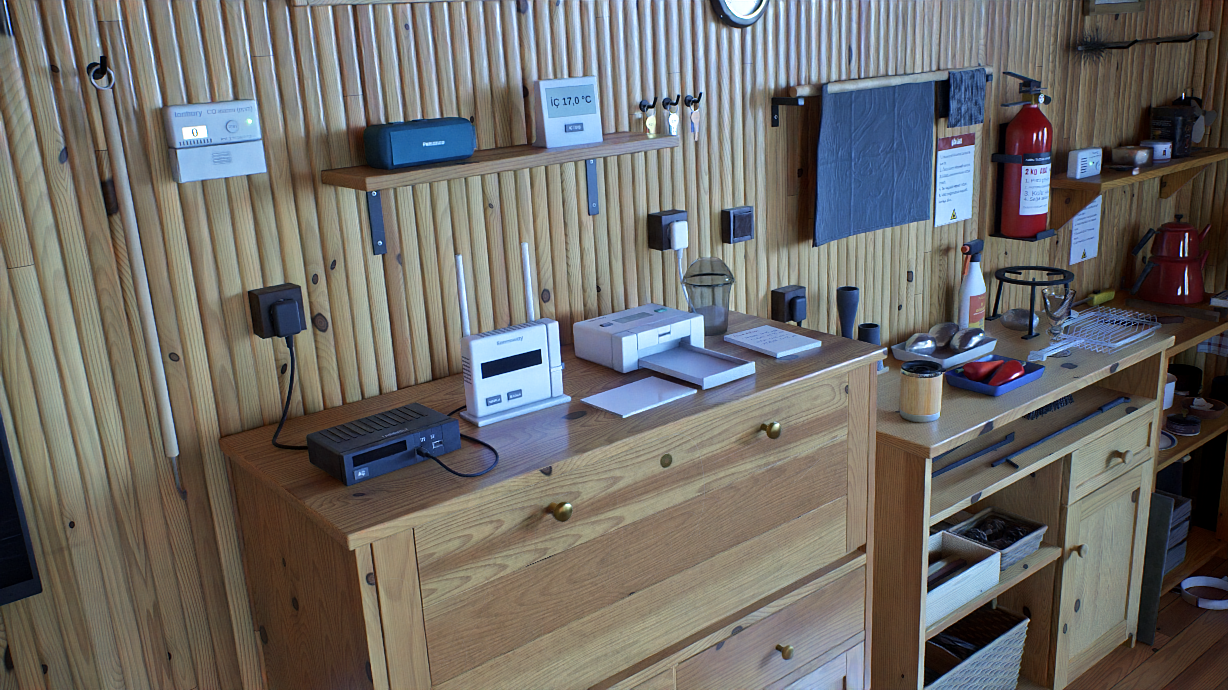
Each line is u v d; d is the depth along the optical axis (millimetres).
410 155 1521
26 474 1394
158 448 1492
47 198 1345
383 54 1588
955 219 2593
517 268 1815
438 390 1685
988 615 2572
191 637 1579
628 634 1541
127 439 1466
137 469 1480
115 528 1478
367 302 1652
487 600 1366
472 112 1701
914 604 2100
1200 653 2756
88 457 1435
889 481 2080
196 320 1491
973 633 2614
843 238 2345
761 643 1743
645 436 1468
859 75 2276
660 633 1584
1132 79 3017
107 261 1402
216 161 1432
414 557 1282
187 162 1409
